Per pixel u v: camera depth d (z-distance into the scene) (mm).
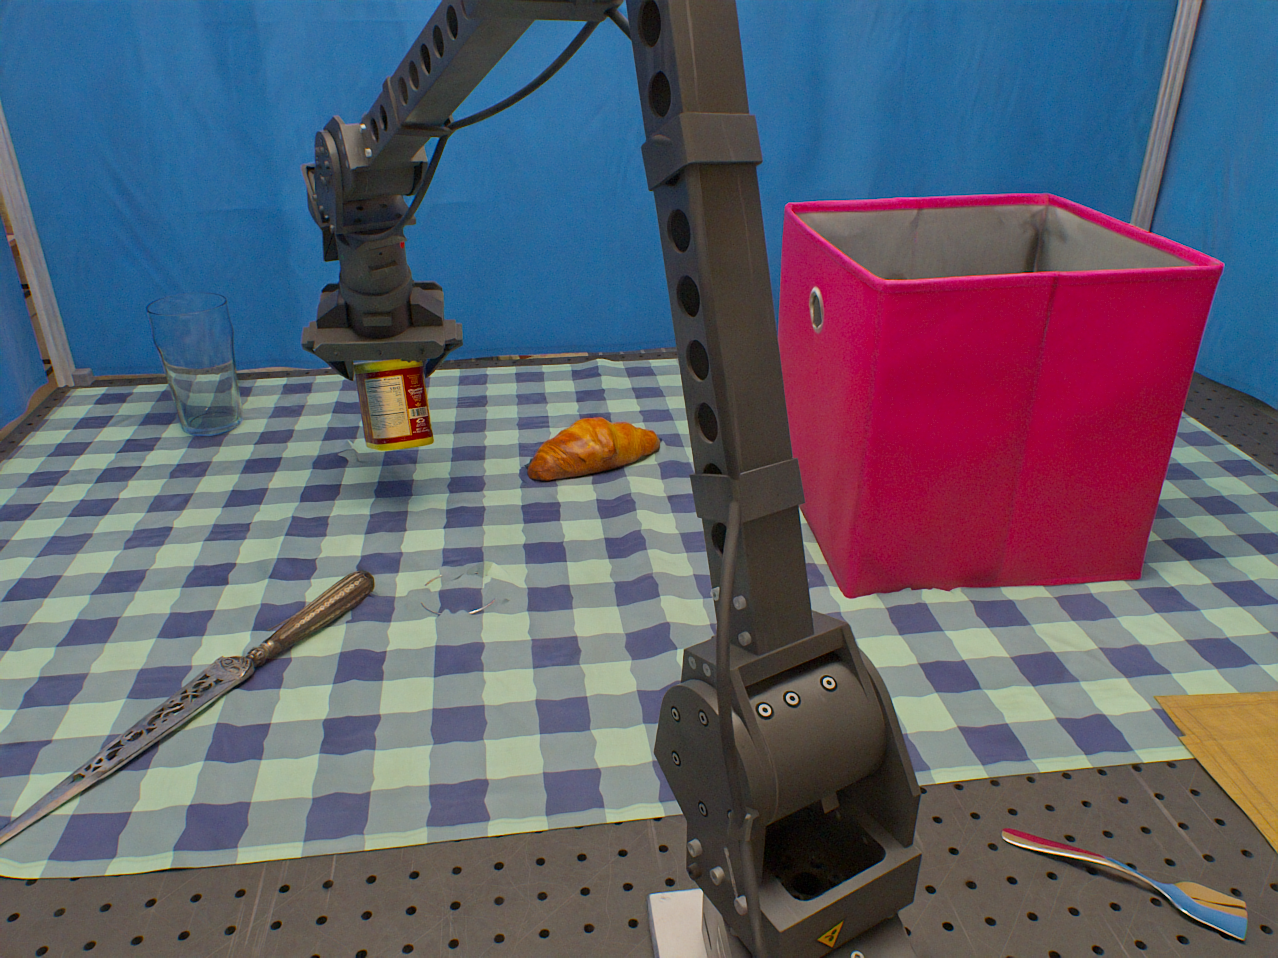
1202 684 750
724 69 396
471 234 1311
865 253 989
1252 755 676
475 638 806
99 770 667
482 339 1379
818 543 929
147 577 890
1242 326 1246
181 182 1230
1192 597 852
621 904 578
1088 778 665
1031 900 579
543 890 587
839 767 444
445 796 653
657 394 1263
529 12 501
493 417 1202
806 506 950
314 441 1144
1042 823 630
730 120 394
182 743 699
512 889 588
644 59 404
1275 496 1013
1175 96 1313
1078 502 831
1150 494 837
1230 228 1248
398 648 795
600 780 665
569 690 748
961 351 752
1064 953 547
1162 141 1343
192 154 1221
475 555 920
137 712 728
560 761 681
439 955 549
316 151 790
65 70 1167
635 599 853
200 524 971
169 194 1232
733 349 413
